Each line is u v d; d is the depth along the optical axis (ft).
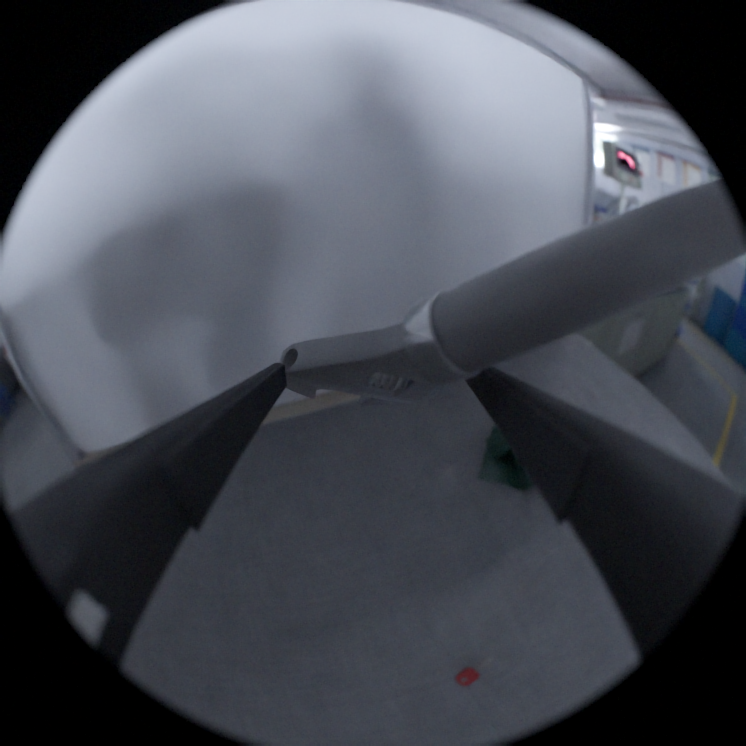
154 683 0.330
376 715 0.456
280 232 1.283
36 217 0.499
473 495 1.284
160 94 0.561
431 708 0.468
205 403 0.194
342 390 0.379
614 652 0.403
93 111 0.370
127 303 1.125
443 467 1.436
